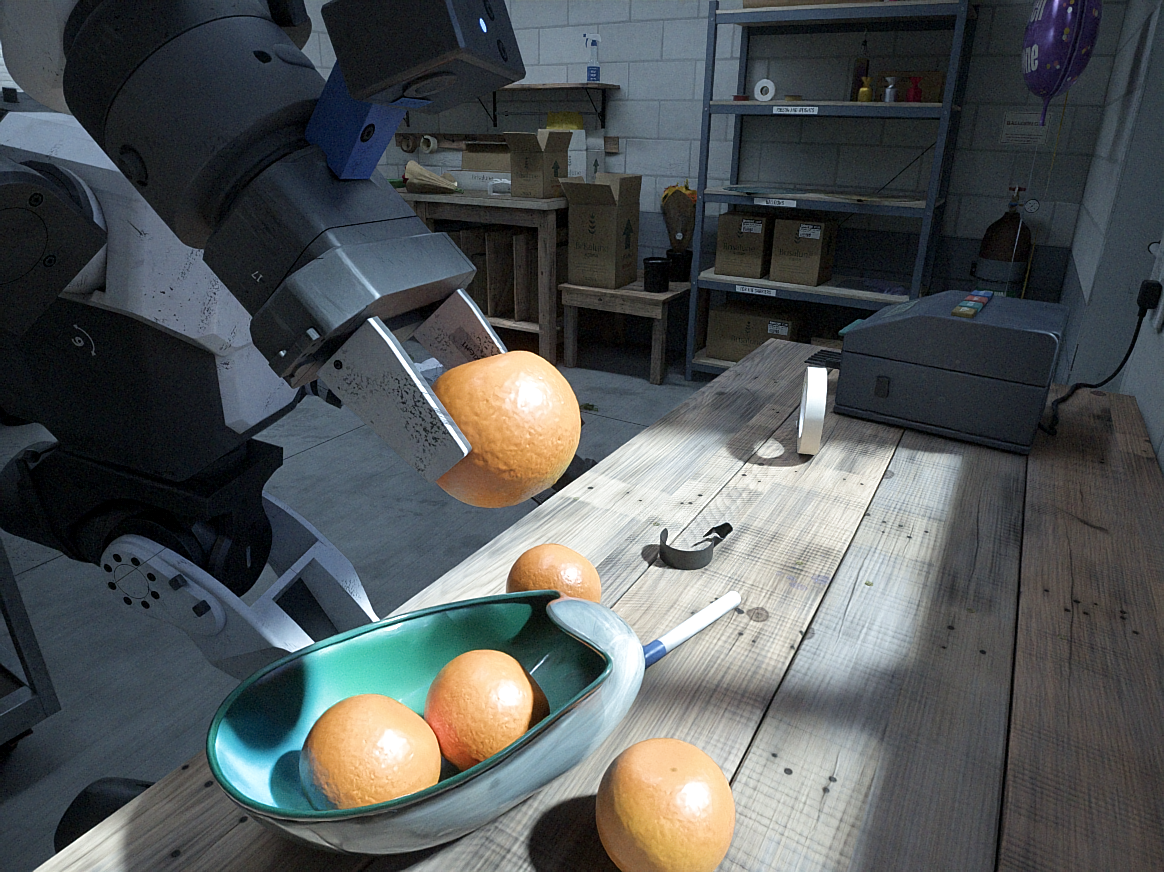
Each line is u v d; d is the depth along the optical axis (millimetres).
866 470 811
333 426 3260
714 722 463
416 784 345
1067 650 528
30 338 590
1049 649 529
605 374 3994
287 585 788
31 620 1946
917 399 899
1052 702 479
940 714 469
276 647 725
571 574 507
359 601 840
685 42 3818
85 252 488
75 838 988
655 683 495
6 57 309
